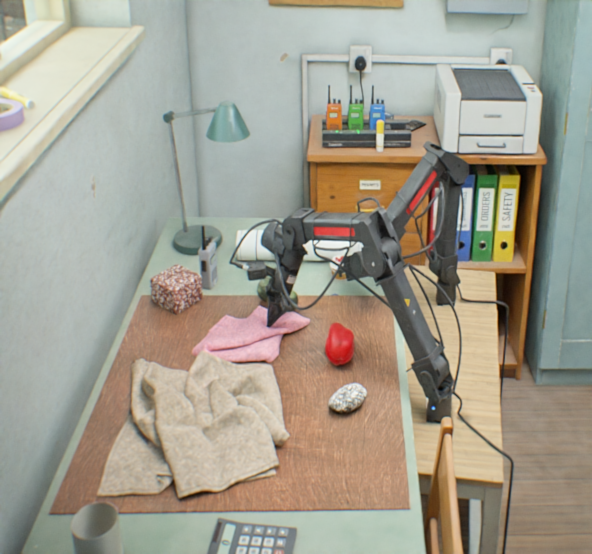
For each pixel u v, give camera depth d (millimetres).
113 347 1962
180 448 1602
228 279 2260
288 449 1666
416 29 3112
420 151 2878
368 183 2888
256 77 3148
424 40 3129
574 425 3010
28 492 1550
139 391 1769
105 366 1895
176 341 1985
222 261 2347
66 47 2066
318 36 3102
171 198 2803
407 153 2857
